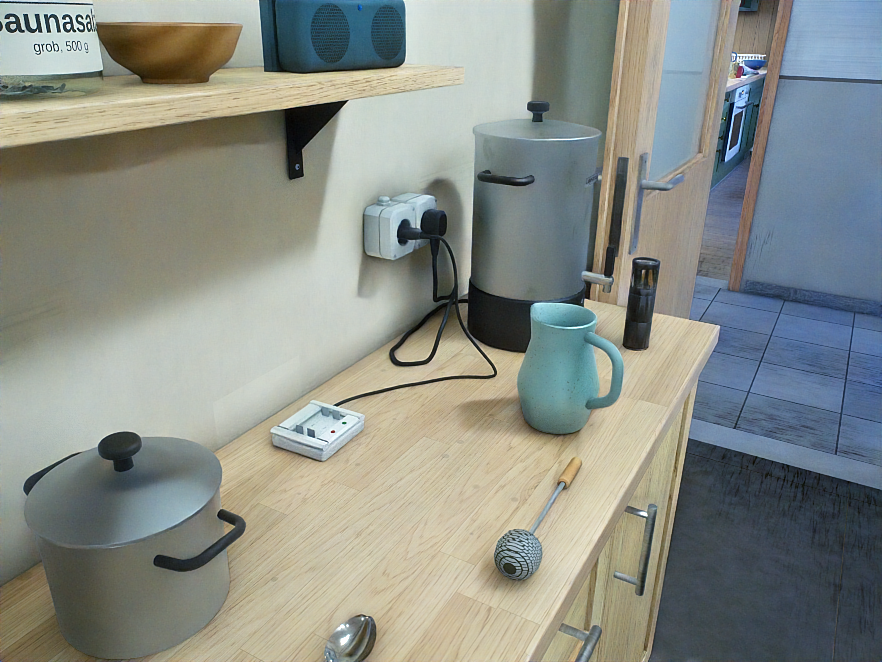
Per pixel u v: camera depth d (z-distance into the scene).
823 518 2.170
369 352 1.164
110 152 0.690
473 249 1.183
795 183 3.669
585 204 1.114
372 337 1.163
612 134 1.391
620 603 1.143
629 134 1.391
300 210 0.946
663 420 0.981
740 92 5.922
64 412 0.705
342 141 0.992
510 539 0.687
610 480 0.852
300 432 0.902
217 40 0.588
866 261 3.628
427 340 1.212
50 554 0.572
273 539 0.747
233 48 0.617
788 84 3.539
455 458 0.889
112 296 0.725
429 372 1.103
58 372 0.690
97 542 0.552
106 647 0.597
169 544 0.581
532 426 0.956
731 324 3.550
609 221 1.469
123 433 0.614
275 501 0.806
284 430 0.898
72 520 0.566
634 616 1.309
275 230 0.912
